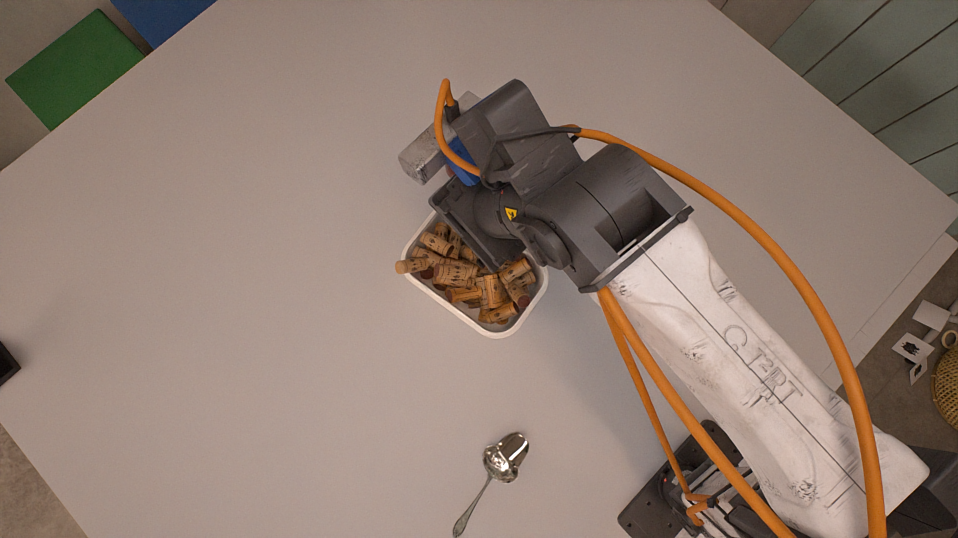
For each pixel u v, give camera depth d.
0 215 0.722
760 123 0.747
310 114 0.752
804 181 0.729
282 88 0.761
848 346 0.685
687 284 0.251
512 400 0.670
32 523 1.399
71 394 0.673
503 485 0.649
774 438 0.234
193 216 0.721
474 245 0.454
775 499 0.258
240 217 0.721
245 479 0.651
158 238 0.715
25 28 1.100
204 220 0.720
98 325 0.691
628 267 0.255
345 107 0.754
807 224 0.716
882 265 0.704
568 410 0.667
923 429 1.442
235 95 0.758
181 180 0.732
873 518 0.210
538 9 0.786
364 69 0.766
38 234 0.717
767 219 0.718
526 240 0.298
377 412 0.667
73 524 1.399
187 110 0.754
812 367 0.677
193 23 0.783
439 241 0.636
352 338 0.686
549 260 0.297
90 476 0.652
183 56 0.772
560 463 0.654
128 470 0.654
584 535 0.637
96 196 0.728
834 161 0.735
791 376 0.238
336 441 0.660
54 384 0.675
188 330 0.689
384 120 0.750
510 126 0.299
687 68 0.765
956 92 0.836
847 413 0.235
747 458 0.270
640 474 0.651
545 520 0.640
